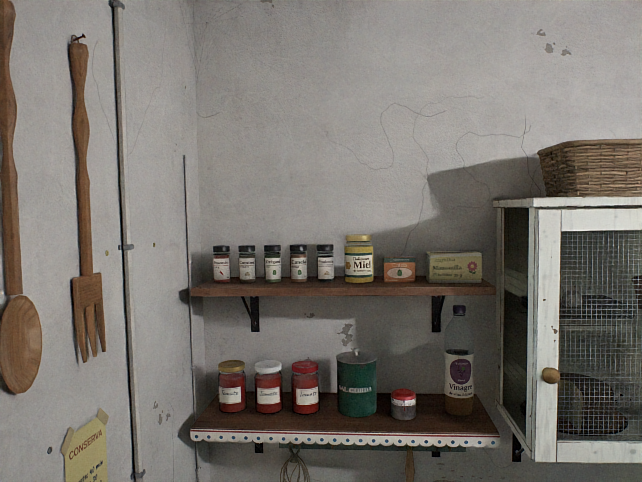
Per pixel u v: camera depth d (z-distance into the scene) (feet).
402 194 4.369
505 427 4.433
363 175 4.387
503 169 4.280
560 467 4.415
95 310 2.730
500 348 4.237
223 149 4.478
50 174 2.381
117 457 2.976
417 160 4.338
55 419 2.387
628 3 4.098
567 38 4.160
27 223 2.212
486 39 4.218
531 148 4.248
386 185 4.376
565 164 3.526
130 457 3.140
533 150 4.248
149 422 3.427
